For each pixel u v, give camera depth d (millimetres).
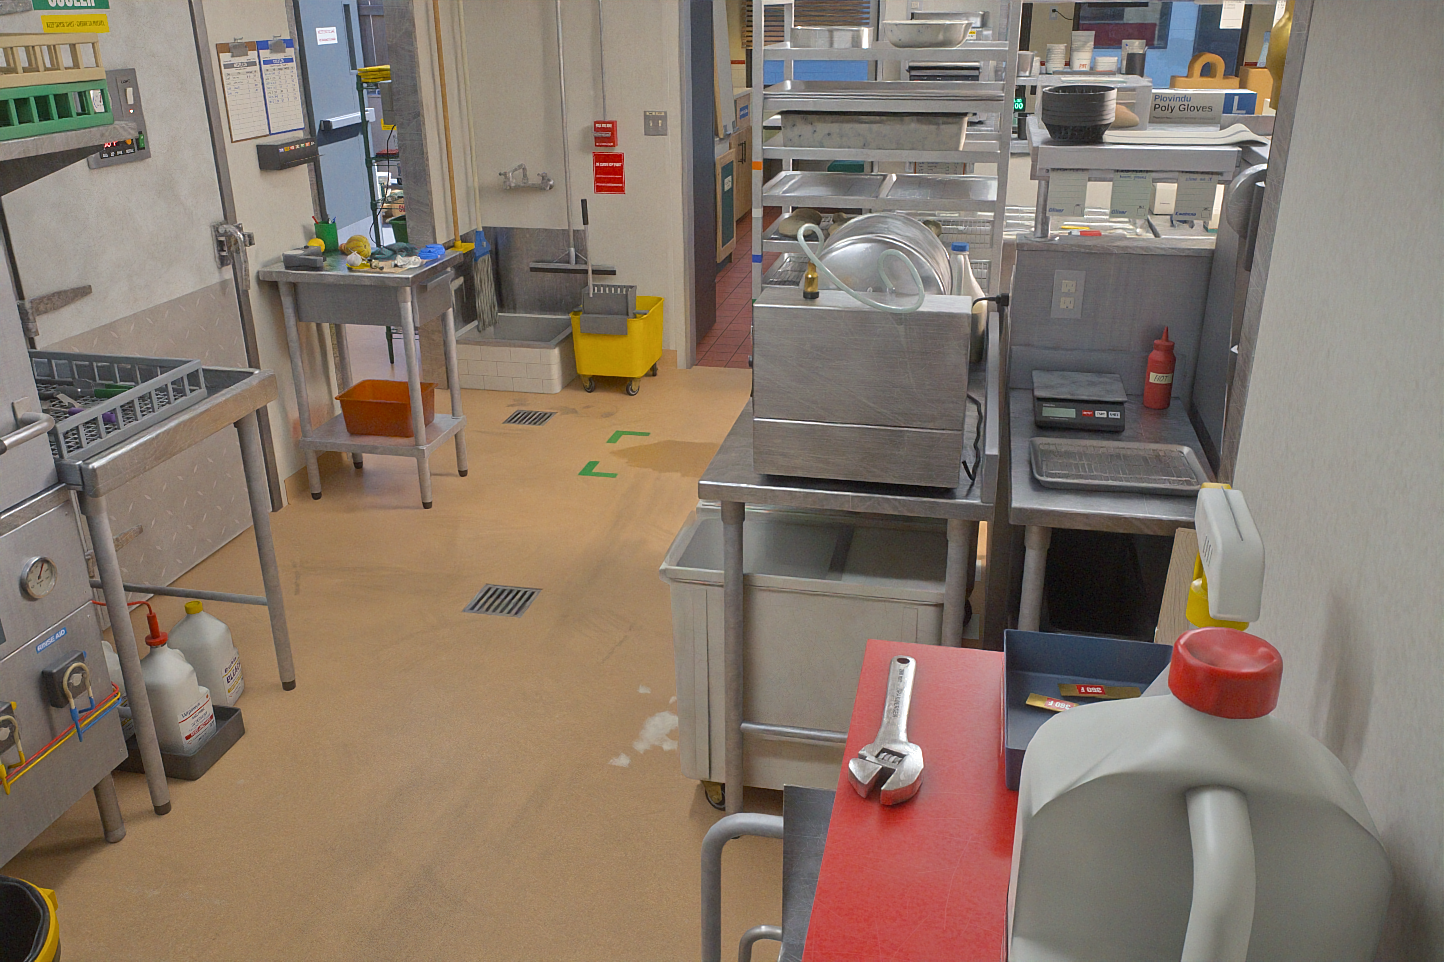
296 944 2434
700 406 5591
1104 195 5411
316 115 7835
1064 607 2884
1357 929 513
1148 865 522
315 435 4522
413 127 5387
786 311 2203
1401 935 551
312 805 2852
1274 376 859
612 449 5070
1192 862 517
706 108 6278
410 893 2570
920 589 2449
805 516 2804
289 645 3286
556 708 3232
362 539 4246
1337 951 519
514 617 3707
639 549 4155
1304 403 777
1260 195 968
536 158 5900
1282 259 861
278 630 3246
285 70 4307
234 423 3017
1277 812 501
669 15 5513
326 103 7969
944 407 2208
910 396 2214
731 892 2566
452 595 3845
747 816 1378
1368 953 518
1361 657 633
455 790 2902
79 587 2504
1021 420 2677
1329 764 527
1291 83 865
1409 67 627
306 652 3517
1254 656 494
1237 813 483
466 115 5837
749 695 2643
